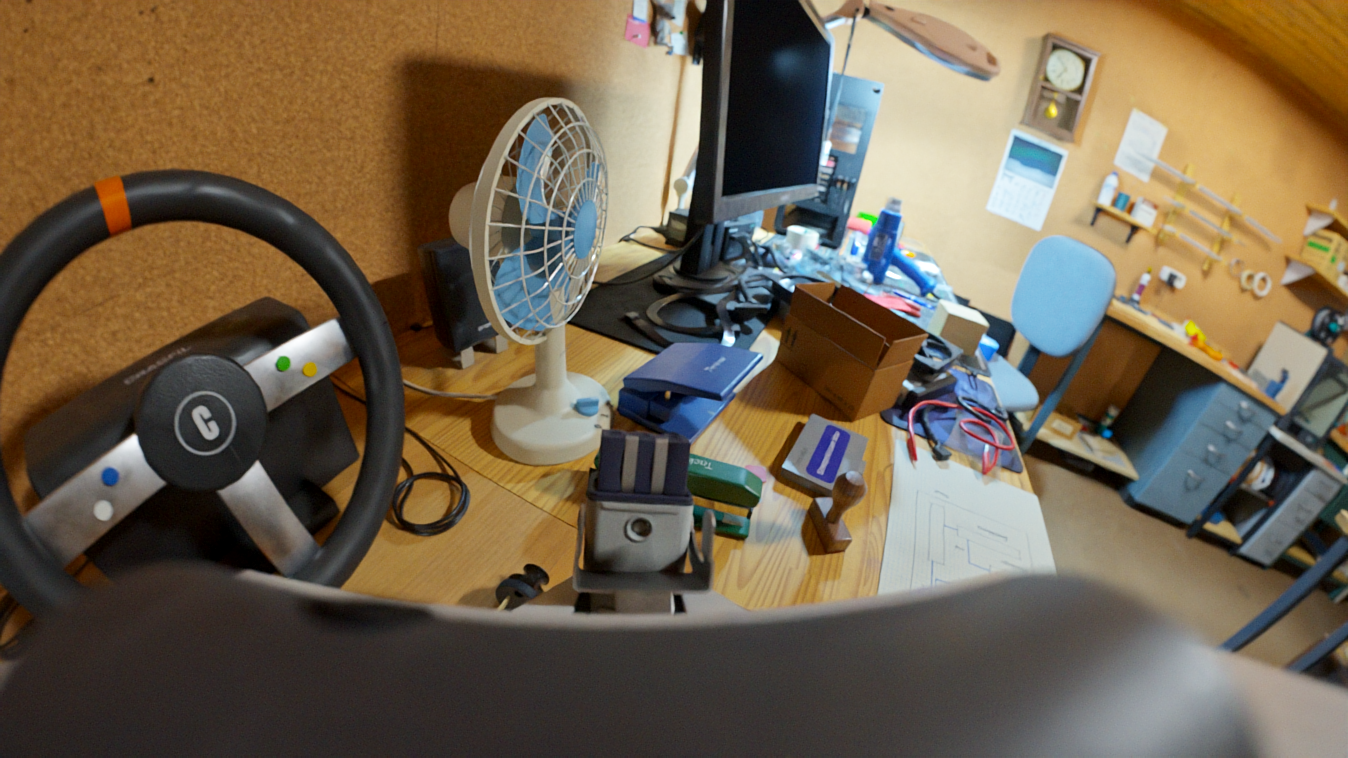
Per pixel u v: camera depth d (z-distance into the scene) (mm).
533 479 369
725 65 368
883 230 995
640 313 669
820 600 307
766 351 638
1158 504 1429
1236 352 1311
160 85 161
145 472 122
